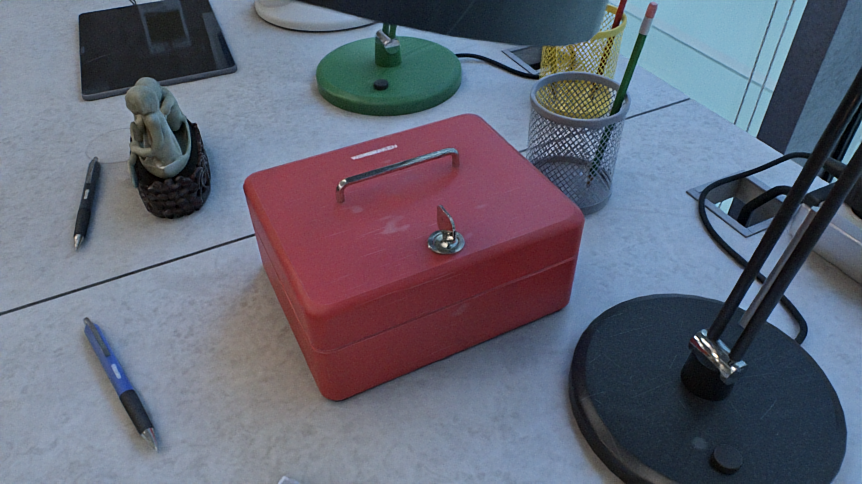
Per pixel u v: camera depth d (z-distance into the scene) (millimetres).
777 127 989
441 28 94
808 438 391
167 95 608
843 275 518
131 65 786
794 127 963
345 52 779
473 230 428
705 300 476
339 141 671
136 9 911
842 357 459
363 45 792
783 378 422
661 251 542
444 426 422
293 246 419
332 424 424
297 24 861
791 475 374
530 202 449
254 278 525
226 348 472
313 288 391
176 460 407
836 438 392
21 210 594
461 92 742
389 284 393
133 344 476
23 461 408
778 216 349
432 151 496
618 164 634
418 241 420
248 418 428
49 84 770
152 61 793
